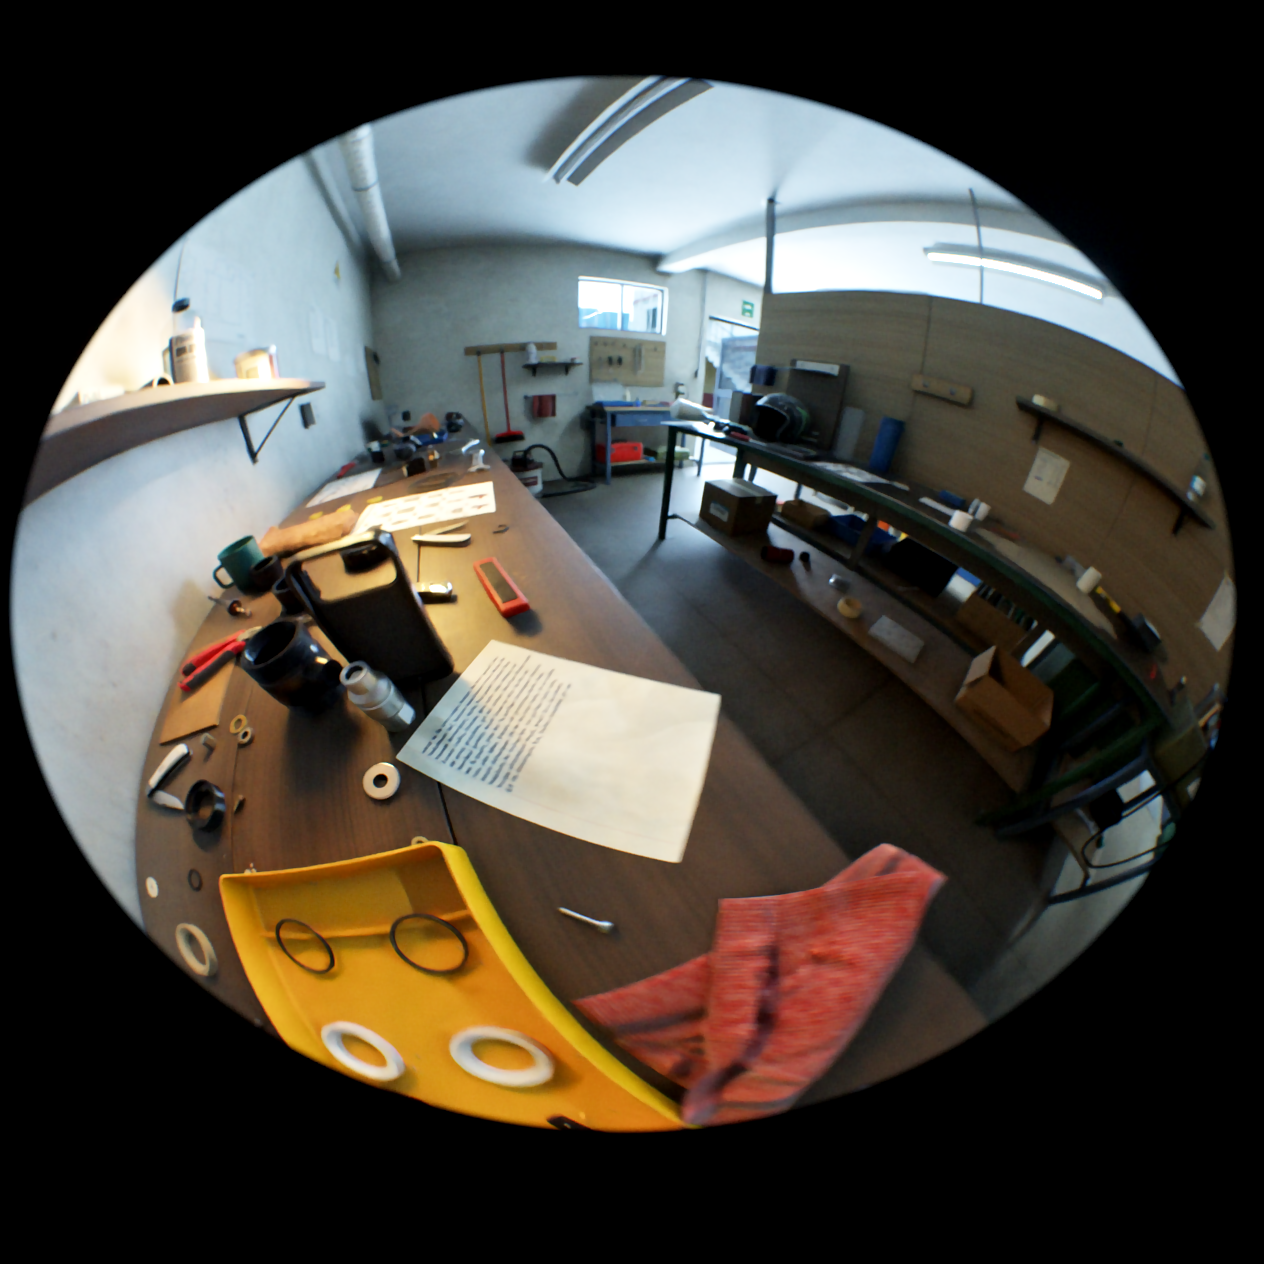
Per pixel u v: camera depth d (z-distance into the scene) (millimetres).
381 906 106
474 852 154
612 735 232
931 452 993
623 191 732
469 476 761
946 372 737
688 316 2459
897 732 1015
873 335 909
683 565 1943
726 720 243
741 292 2354
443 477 759
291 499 692
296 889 93
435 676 264
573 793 192
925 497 887
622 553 2038
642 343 2545
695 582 1805
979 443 778
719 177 502
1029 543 694
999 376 545
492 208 795
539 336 2183
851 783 875
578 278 1858
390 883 122
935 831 654
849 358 1089
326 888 103
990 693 727
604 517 2477
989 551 566
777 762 972
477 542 467
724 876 146
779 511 2198
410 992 58
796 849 156
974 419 747
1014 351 419
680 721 242
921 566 1427
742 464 2085
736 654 1380
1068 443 425
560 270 1746
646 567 1915
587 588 378
